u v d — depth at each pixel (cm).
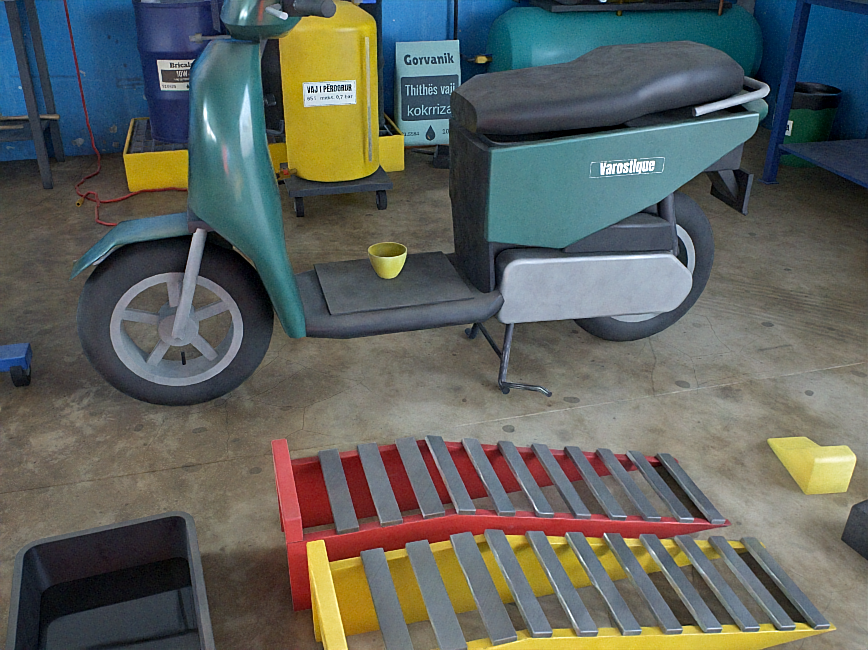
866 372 226.5
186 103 356.8
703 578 150.0
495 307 202.8
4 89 381.9
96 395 213.6
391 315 196.6
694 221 220.0
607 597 136.3
